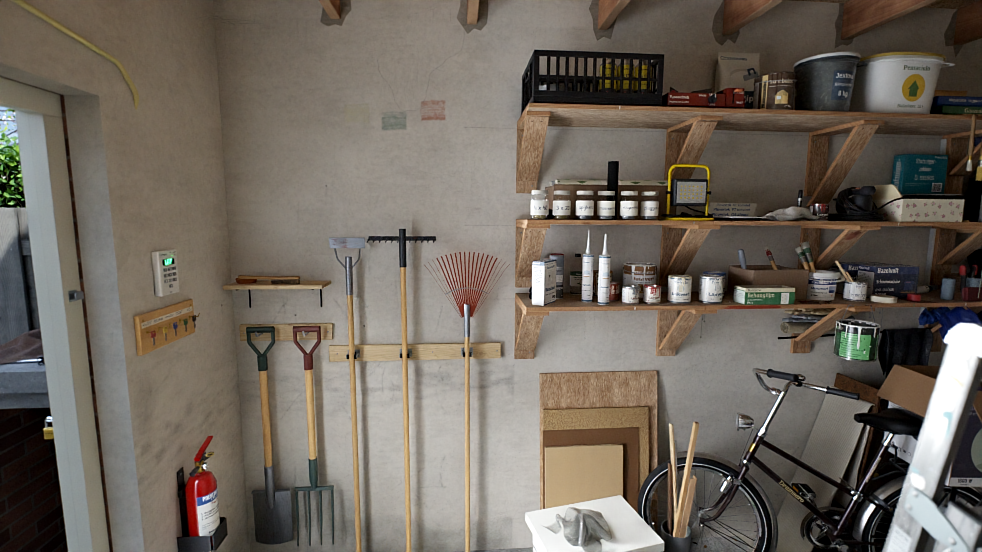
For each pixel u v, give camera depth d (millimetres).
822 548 2229
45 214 1346
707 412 2476
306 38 2079
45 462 2052
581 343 2368
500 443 2400
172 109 1735
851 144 2103
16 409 1919
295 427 2299
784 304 2036
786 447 2543
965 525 769
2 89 1195
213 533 1766
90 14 1346
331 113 2128
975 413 1896
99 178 1408
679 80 2242
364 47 2104
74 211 1414
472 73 2158
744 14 2057
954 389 789
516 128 2206
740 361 2455
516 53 2163
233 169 2123
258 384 2256
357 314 2254
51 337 1407
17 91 1236
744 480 2160
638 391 2401
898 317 2500
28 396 1711
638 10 2184
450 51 2137
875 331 1982
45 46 1197
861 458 2279
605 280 1986
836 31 2274
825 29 2270
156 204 1641
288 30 2069
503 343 2334
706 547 2488
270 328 2154
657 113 1925
